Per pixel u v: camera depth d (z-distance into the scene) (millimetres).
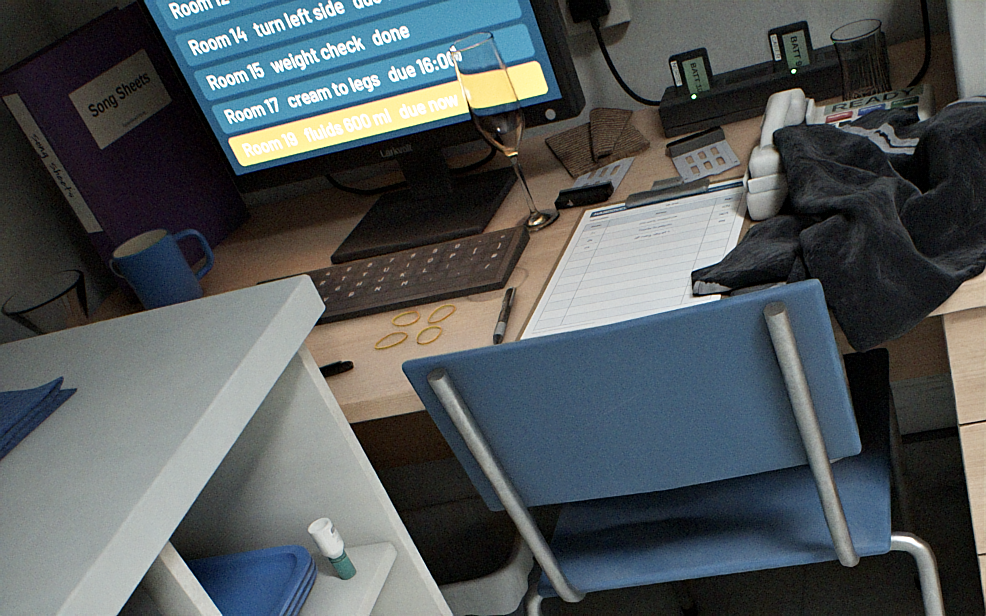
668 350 1065
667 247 1278
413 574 1308
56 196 1684
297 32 1426
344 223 1662
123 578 813
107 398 1000
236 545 1315
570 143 1620
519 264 1373
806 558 1294
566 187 1514
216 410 932
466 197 1559
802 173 1164
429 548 1891
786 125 1341
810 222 1154
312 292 1087
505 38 1380
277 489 1250
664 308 1173
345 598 1220
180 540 1322
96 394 1014
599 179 1494
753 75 1518
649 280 1230
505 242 1392
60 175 1540
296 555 1245
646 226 1336
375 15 1393
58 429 981
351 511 1256
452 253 1415
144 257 1524
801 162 1172
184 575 934
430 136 1485
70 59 1524
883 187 1084
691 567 1332
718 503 1405
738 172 1387
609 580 1360
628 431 1148
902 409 1958
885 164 1175
